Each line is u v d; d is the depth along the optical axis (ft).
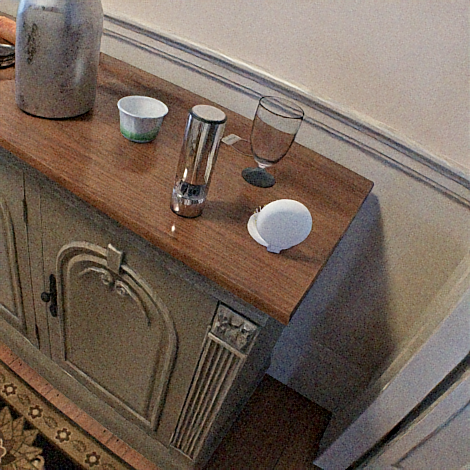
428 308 3.339
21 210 2.771
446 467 3.194
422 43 2.538
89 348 3.193
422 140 2.839
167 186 2.373
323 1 2.704
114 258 2.424
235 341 2.267
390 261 3.398
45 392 3.814
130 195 2.230
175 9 3.237
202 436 3.001
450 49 2.471
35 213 2.696
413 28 2.519
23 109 2.558
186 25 3.264
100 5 2.390
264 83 3.141
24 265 3.111
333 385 4.274
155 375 2.889
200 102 3.324
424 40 2.523
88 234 2.504
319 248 2.309
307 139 3.258
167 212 2.205
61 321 3.177
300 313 4.117
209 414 2.794
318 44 2.868
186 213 2.189
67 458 3.393
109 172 2.334
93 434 3.654
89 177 2.255
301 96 3.023
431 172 2.866
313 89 3.046
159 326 2.568
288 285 2.034
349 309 3.817
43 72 2.375
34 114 2.552
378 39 2.660
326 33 2.804
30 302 3.361
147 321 2.587
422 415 3.054
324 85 2.993
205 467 3.707
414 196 3.054
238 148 2.907
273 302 1.926
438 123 2.730
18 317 3.649
